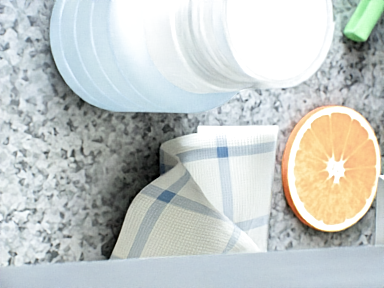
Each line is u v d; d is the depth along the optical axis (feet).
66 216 1.290
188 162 1.400
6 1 1.219
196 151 1.403
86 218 1.310
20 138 1.240
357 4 1.628
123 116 1.339
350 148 1.610
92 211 1.315
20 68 1.235
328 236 1.614
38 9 1.247
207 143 1.406
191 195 1.294
